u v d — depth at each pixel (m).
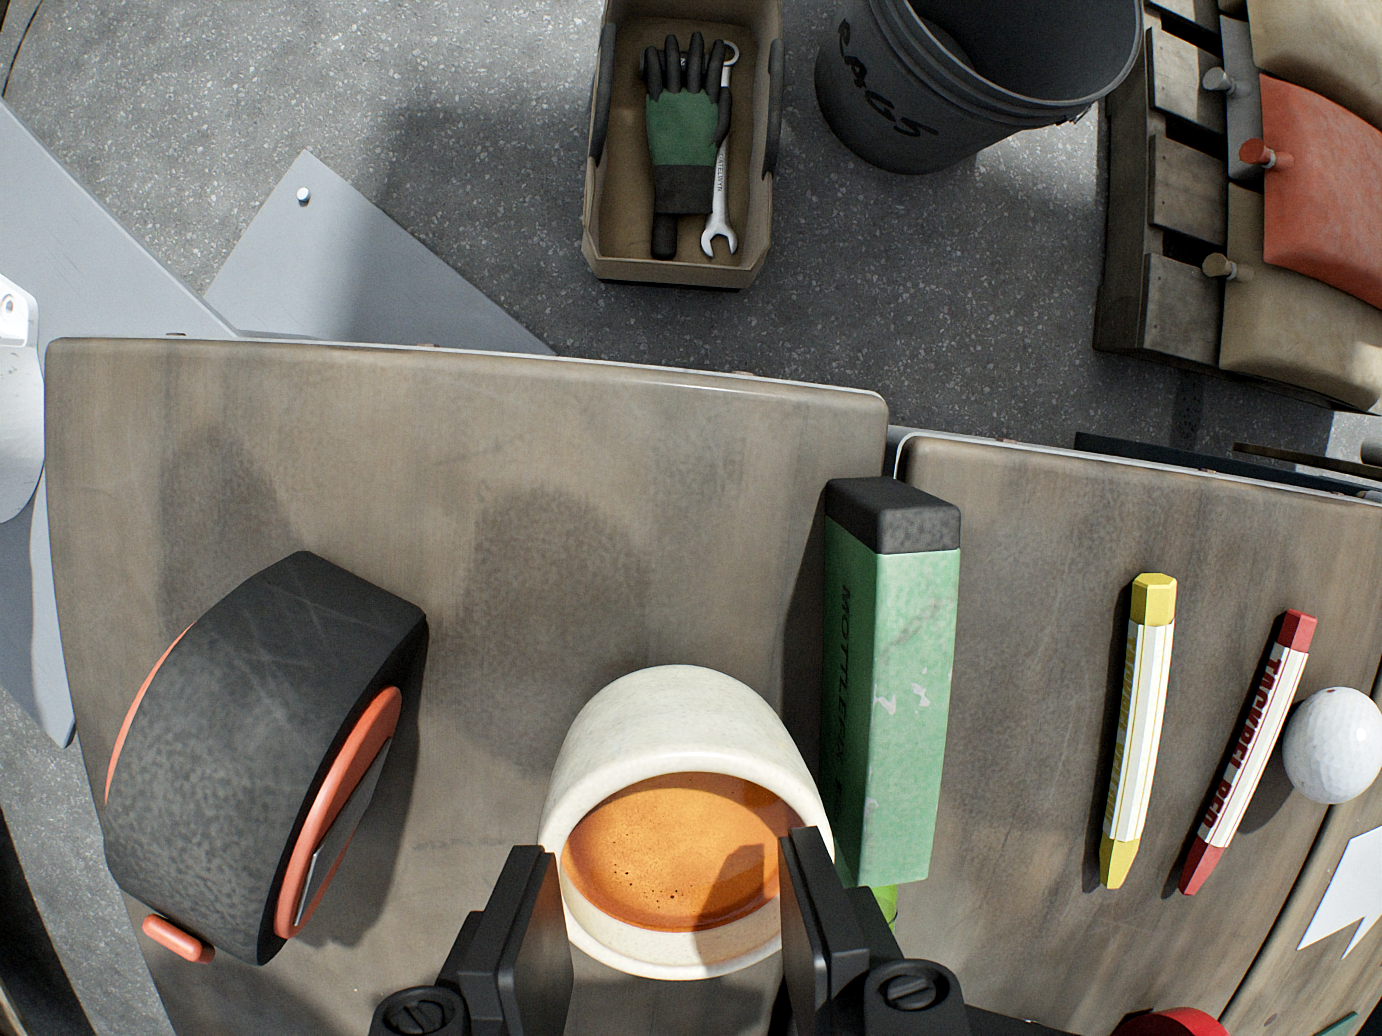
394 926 0.190
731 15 0.840
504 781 0.183
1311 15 0.603
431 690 0.177
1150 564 0.185
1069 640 0.187
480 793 0.183
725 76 0.872
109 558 0.165
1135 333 0.875
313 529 0.168
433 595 0.173
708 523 0.174
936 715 0.140
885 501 0.140
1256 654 0.194
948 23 0.863
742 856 0.143
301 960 0.192
